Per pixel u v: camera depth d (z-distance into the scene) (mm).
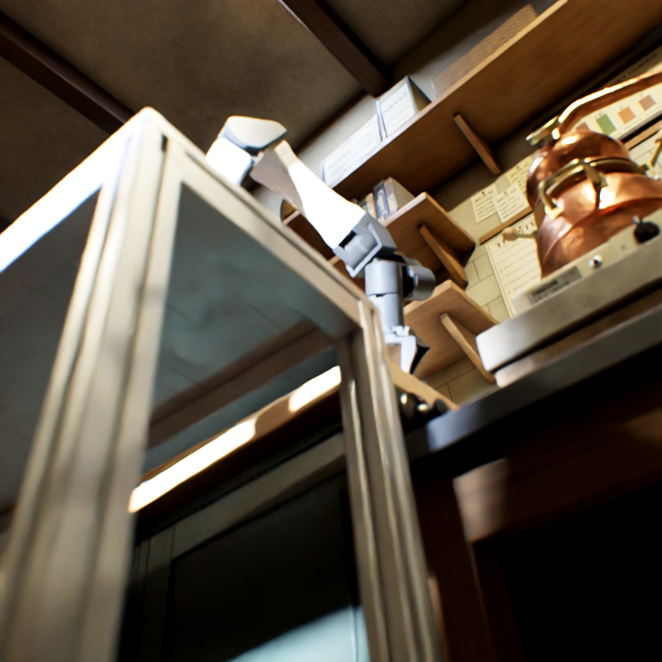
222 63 2410
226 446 899
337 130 2521
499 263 1590
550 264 953
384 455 575
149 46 2346
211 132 2612
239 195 592
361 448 598
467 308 1402
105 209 478
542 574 834
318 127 2630
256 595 779
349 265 1067
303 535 773
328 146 2510
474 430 632
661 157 1425
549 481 594
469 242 1668
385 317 1001
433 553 639
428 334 1456
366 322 683
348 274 1719
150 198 490
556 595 834
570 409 611
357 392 643
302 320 720
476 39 2156
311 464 818
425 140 1786
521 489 609
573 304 768
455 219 1799
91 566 307
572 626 823
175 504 971
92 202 539
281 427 844
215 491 927
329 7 2278
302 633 707
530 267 1518
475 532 620
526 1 2065
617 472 558
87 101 2364
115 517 324
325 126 2607
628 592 984
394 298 1007
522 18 1670
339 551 724
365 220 1050
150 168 497
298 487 815
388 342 986
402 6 2310
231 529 868
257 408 771
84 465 324
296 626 717
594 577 932
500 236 1632
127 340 399
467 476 655
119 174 504
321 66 2446
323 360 714
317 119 2603
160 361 753
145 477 1818
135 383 377
